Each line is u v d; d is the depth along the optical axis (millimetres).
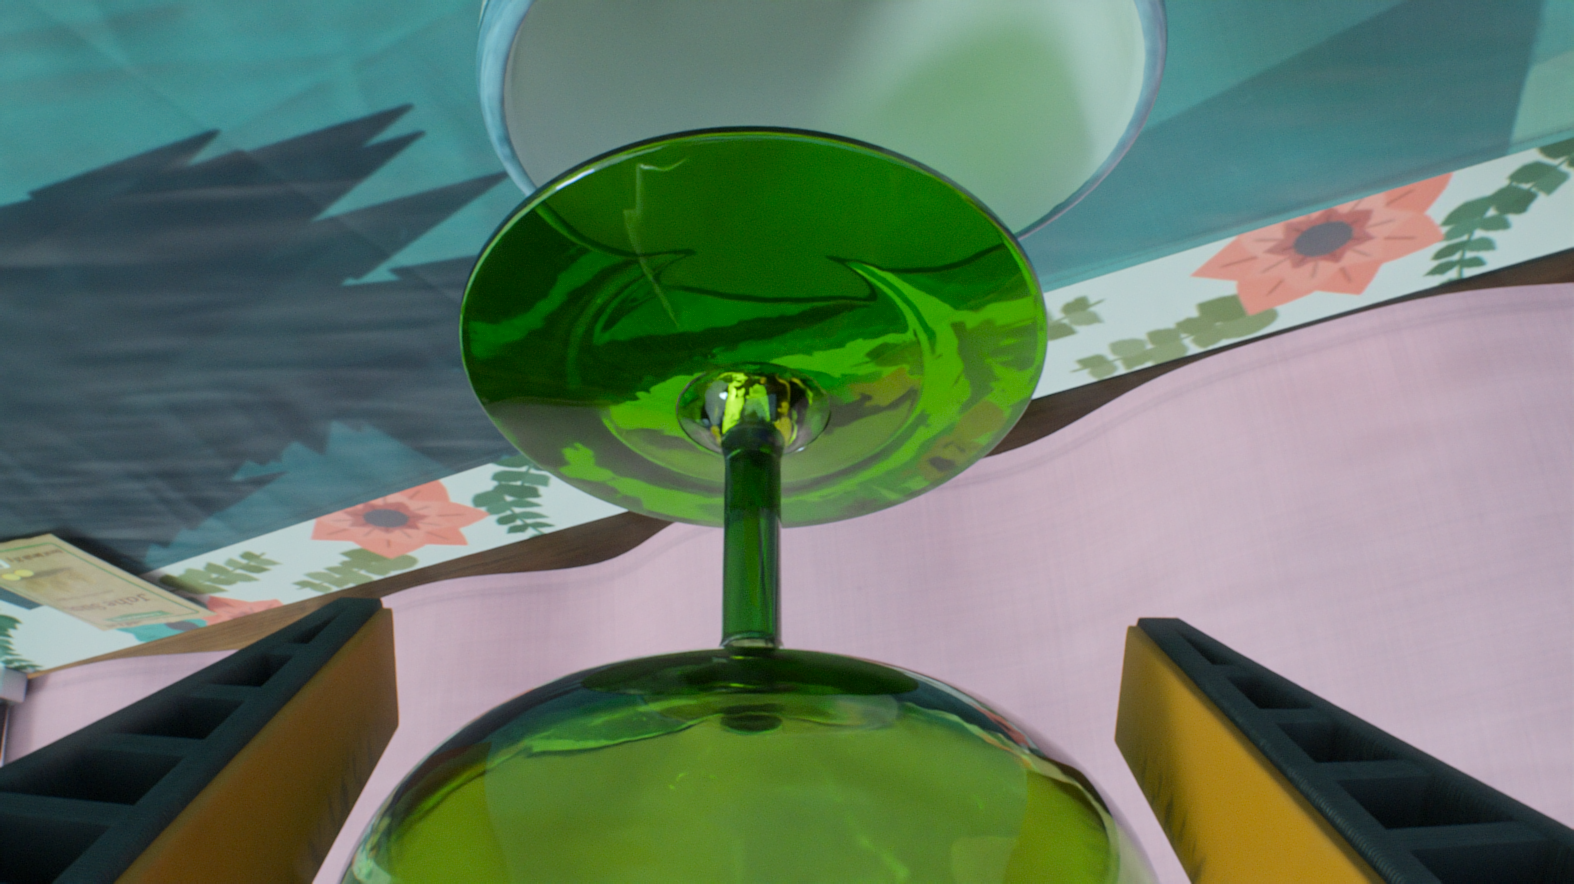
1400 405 396
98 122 283
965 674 457
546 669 544
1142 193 345
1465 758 348
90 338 366
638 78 178
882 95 187
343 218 327
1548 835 68
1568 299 400
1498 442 379
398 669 562
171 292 349
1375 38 292
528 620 555
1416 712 360
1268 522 404
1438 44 294
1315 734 88
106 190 306
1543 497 368
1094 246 367
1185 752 96
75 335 364
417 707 547
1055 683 445
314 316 368
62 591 532
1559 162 341
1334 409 405
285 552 528
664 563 528
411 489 481
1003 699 449
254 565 539
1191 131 322
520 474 476
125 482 456
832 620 478
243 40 266
